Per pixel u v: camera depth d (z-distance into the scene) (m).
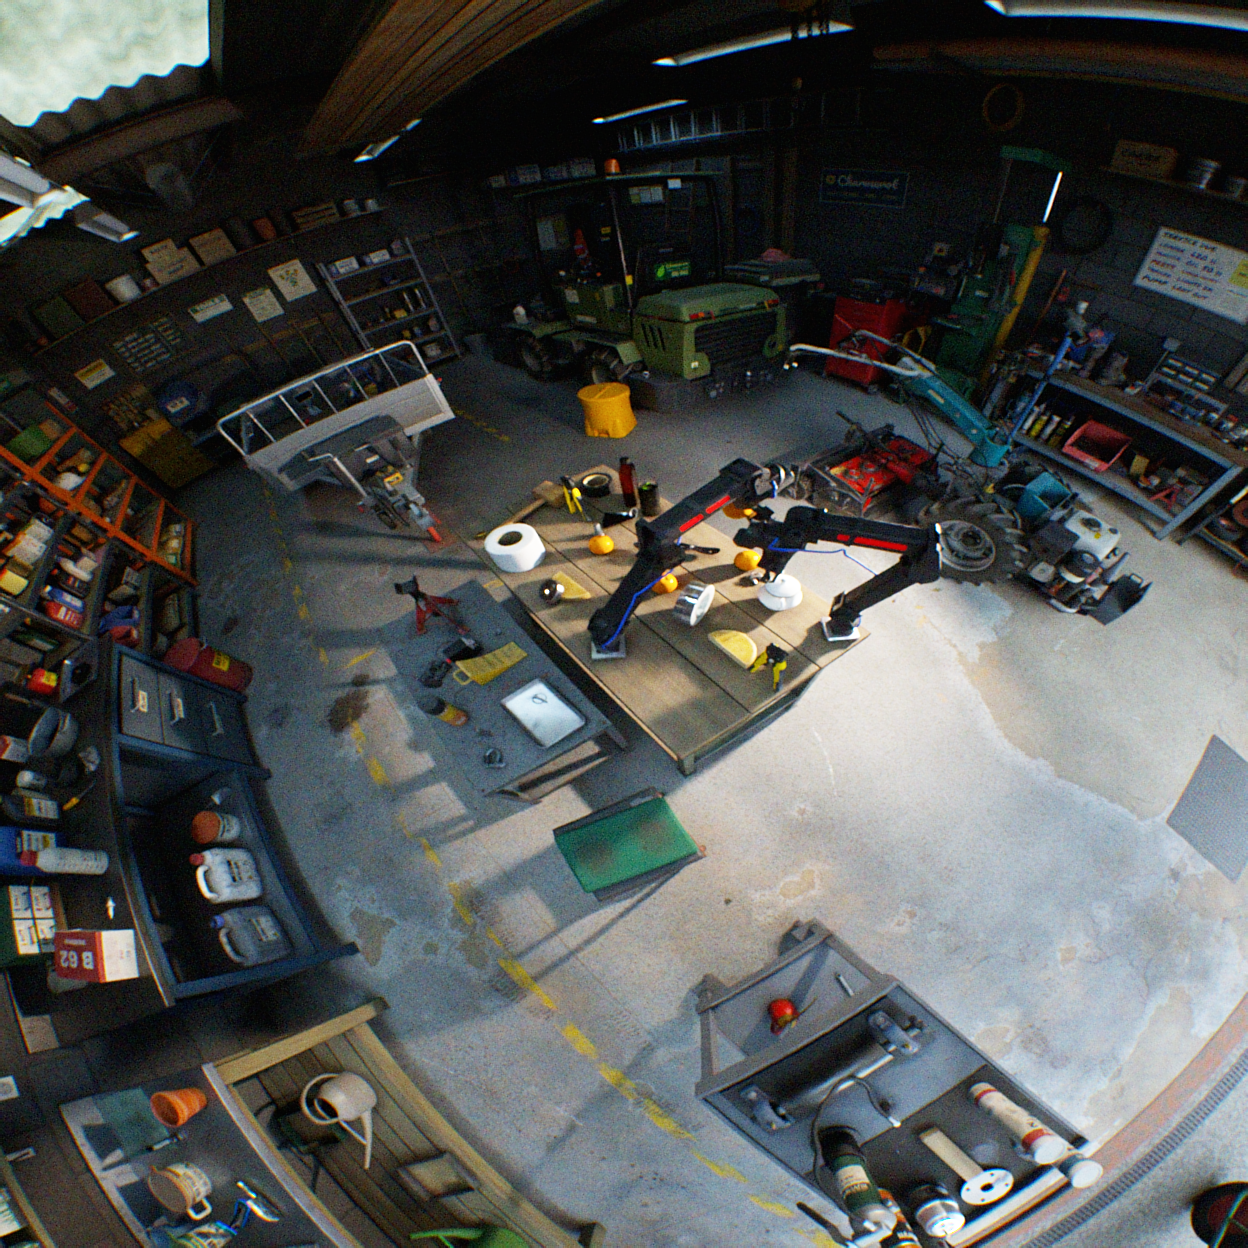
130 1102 0.424
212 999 1.023
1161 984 0.873
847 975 0.996
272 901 1.324
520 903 1.474
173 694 1.578
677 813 1.625
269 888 1.355
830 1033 0.598
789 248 2.957
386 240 3.241
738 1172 0.756
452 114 2.121
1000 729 1.627
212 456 3.853
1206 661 1.598
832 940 1.020
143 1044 0.689
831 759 1.670
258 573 2.761
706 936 1.344
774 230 2.896
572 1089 1.023
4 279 1.416
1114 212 1.167
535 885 1.511
